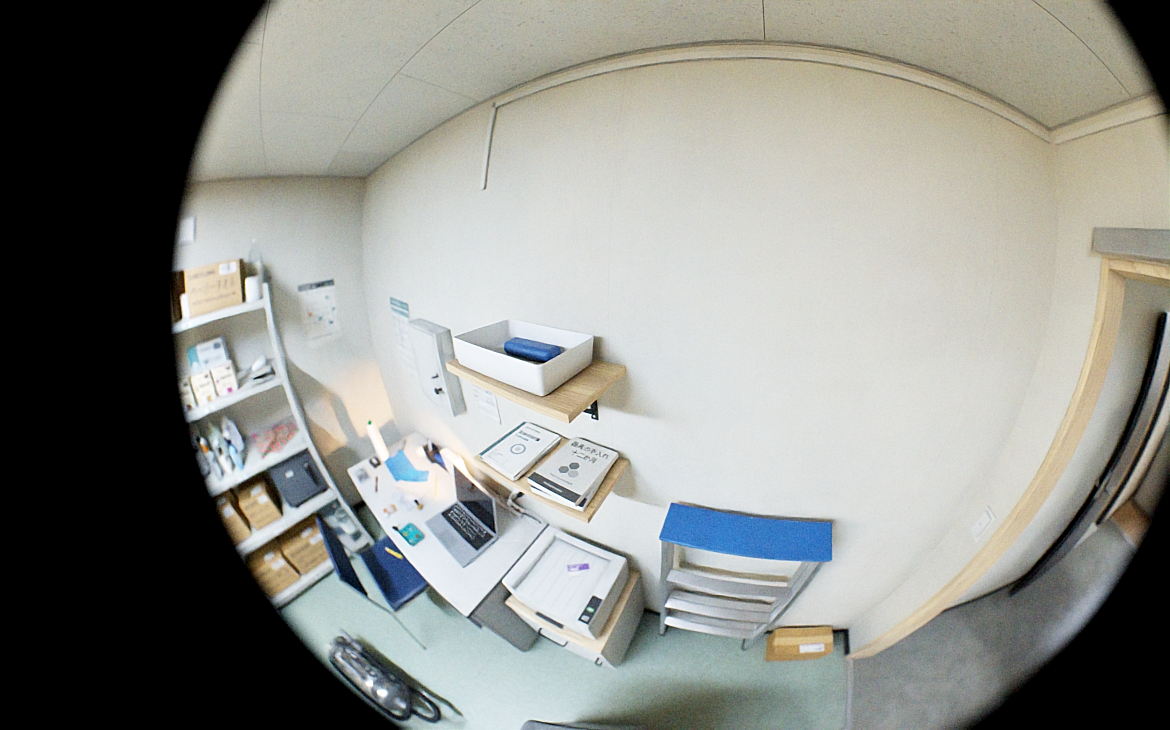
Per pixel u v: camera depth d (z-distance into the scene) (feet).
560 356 1.717
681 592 2.546
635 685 1.601
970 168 1.301
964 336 1.513
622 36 1.542
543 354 1.985
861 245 1.650
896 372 1.704
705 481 2.239
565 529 3.006
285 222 1.588
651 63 1.724
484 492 2.632
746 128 1.702
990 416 1.486
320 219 2.467
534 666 1.514
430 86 1.568
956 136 1.286
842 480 1.929
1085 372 0.662
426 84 1.508
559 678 1.433
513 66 1.709
